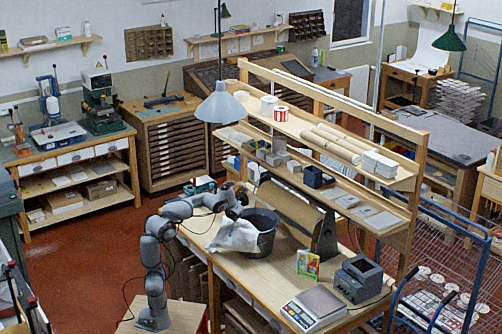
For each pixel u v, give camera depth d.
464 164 4.921
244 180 4.565
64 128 5.364
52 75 5.204
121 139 5.549
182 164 6.132
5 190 4.403
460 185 5.055
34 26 5.211
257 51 6.897
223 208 3.349
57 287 4.785
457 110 7.387
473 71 7.698
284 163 3.773
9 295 3.224
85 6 5.430
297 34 7.049
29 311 2.611
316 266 3.405
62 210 5.604
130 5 5.704
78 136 5.276
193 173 6.312
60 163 5.256
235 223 3.553
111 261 5.133
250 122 6.499
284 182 3.857
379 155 3.002
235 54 6.704
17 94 5.369
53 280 4.869
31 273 4.949
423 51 8.286
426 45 8.212
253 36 6.755
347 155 3.094
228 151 6.473
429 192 5.553
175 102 6.073
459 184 5.062
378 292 3.336
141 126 5.751
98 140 5.374
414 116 5.914
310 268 3.444
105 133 5.479
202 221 4.068
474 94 7.790
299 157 3.842
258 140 4.099
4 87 5.266
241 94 3.996
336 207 3.282
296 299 3.213
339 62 7.802
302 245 3.810
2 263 3.489
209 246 3.633
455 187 5.109
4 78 5.233
